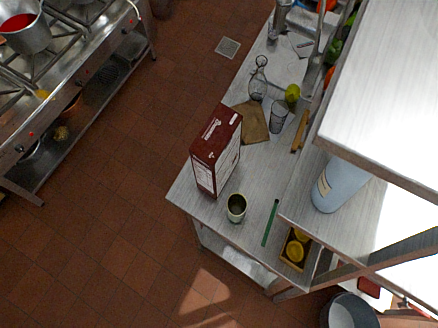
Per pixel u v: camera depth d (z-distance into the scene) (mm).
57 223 1941
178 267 1812
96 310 1716
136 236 1898
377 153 335
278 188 1090
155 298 1739
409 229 599
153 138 2220
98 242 1885
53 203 2001
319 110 729
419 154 334
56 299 1745
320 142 356
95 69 1910
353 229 599
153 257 1840
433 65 389
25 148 1657
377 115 357
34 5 1760
